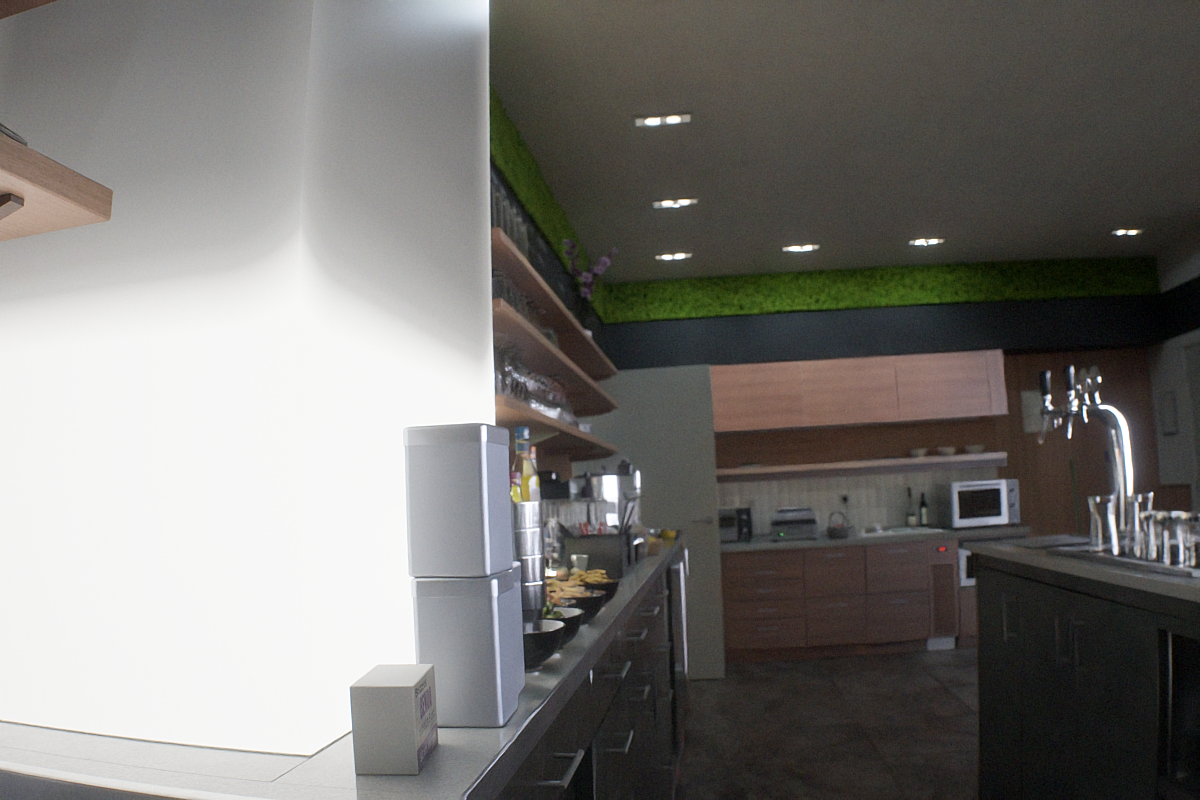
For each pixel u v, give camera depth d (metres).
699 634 5.322
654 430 5.511
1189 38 2.705
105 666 0.683
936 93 3.307
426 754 0.639
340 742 0.693
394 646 0.852
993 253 5.792
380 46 0.893
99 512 0.699
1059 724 1.827
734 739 3.918
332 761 0.637
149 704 0.673
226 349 0.696
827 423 6.080
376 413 0.851
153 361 0.706
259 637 0.664
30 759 0.589
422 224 1.023
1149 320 5.807
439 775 0.605
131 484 0.696
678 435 5.481
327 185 0.755
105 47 0.756
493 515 0.776
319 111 0.739
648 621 2.288
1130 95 3.223
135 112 0.740
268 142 0.712
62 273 0.732
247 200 0.709
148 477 0.694
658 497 5.461
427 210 1.044
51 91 0.761
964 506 6.040
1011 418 6.203
